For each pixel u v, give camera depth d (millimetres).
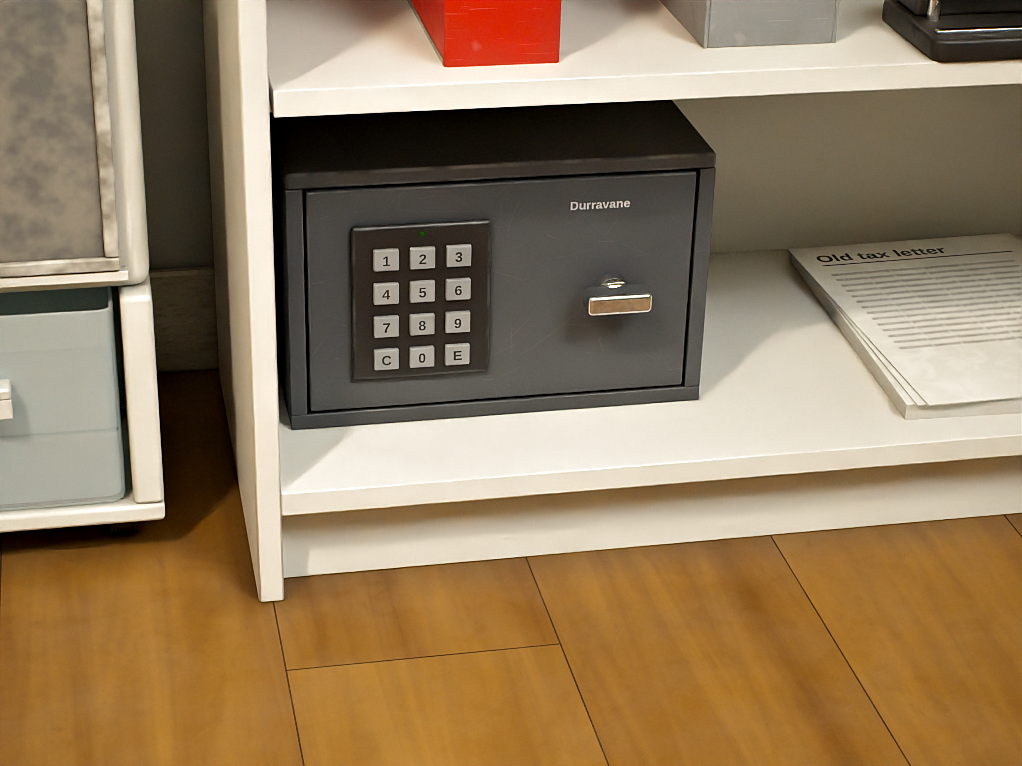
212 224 1701
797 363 1614
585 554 1519
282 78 1308
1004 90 1793
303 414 1490
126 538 1523
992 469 1564
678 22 1437
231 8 1299
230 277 1510
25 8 1303
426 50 1367
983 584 1496
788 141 1773
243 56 1266
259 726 1322
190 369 1767
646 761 1299
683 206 1476
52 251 1381
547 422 1516
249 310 1346
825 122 1771
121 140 1364
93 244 1385
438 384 1501
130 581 1471
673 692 1366
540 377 1516
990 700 1367
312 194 1413
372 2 1462
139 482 1470
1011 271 1748
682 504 1521
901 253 1777
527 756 1301
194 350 1759
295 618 1434
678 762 1299
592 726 1331
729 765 1298
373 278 1445
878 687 1377
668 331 1520
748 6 1378
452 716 1336
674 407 1542
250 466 1437
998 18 1410
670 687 1371
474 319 1476
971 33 1377
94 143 1353
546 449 1479
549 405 1528
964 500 1572
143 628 1418
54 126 1342
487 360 1495
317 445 1476
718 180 1776
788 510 1543
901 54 1385
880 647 1420
